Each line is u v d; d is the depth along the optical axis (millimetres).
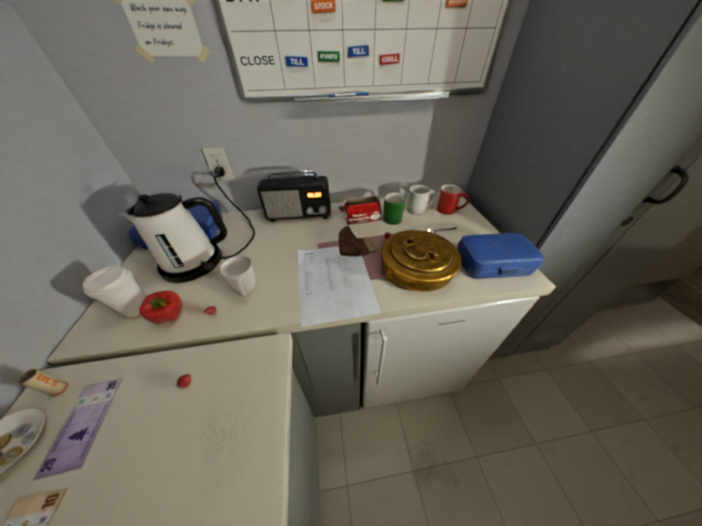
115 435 442
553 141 686
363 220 928
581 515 973
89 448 427
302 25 660
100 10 595
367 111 838
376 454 1123
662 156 602
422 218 956
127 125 757
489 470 1077
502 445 1142
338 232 894
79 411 470
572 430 1181
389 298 665
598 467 1079
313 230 906
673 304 1720
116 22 612
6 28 553
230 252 818
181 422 456
